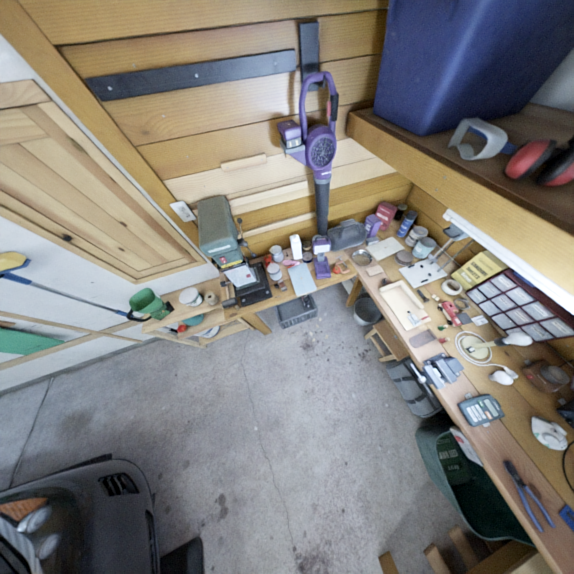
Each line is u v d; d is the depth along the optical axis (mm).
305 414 1533
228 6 492
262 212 1082
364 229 1278
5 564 689
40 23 425
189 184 821
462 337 964
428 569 1080
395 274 1224
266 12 521
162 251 1080
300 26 558
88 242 884
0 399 1741
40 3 407
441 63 477
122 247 971
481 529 931
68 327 1208
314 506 1245
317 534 1178
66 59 477
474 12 392
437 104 532
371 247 1349
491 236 449
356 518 1205
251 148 792
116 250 973
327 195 993
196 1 470
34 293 1004
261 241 1278
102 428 1564
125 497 984
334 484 1297
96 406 1660
